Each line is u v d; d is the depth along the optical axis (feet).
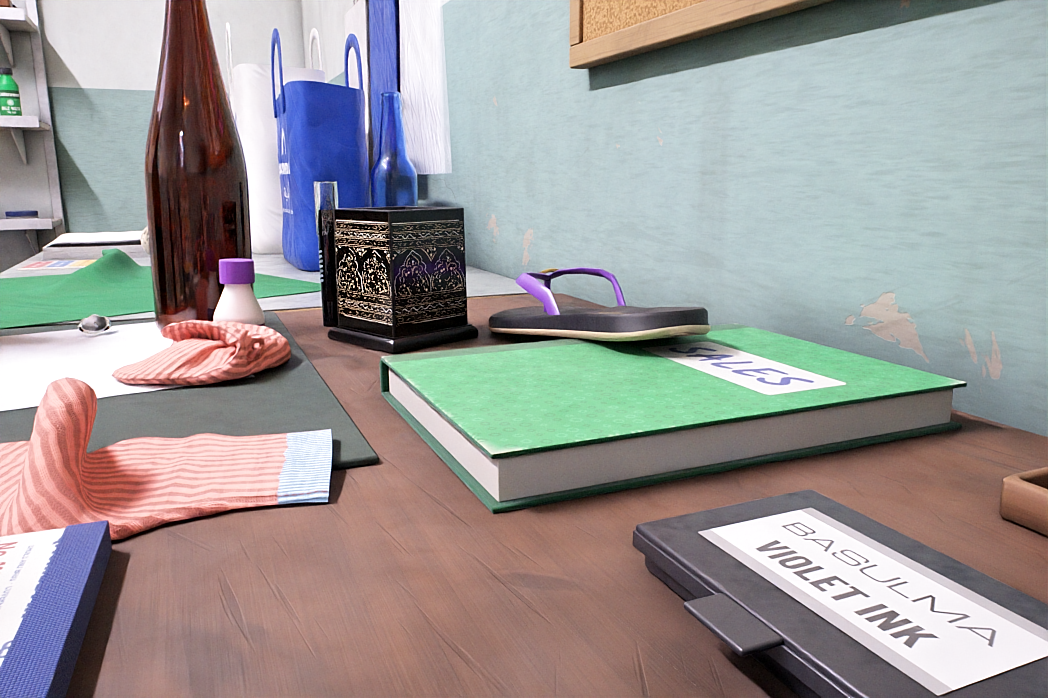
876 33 1.472
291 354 1.764
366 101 4.639
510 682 0.632
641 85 2.224
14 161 6.860
